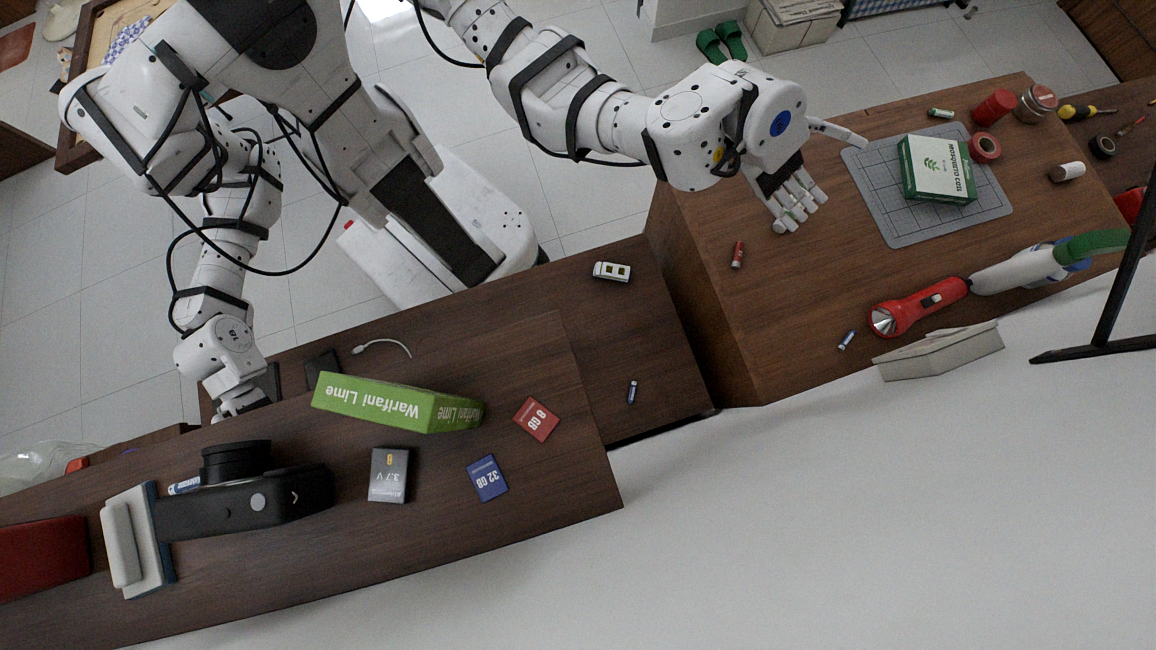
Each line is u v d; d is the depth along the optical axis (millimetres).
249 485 263
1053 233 701
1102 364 217
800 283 696
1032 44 1868
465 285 1325
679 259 833
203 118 447
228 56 432
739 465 324
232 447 281
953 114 749
